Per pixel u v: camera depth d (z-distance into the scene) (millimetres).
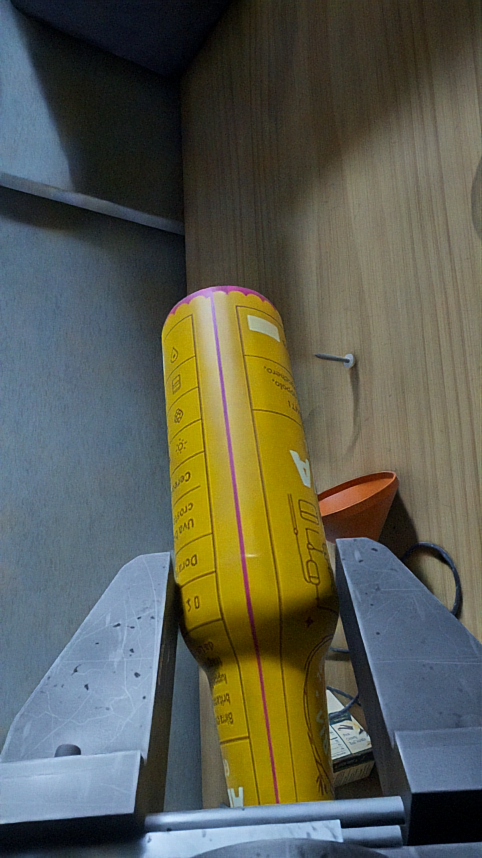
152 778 135
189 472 204
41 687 150
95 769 123
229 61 919
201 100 993
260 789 160
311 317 710
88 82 975
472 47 538
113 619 168
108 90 993
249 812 124
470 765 118
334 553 652
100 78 988
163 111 1046
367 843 127
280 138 788
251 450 200
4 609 810
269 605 173
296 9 774
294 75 769
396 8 622
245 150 863
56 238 945
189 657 942
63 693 148
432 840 122
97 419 928
